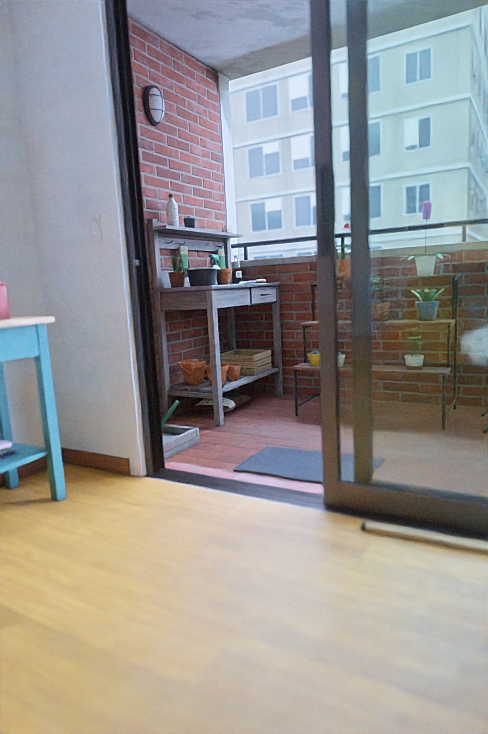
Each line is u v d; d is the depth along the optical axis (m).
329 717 0.968
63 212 2.240
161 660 1.140
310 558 1.528
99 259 2.179
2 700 1.051
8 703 1.042
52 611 1.338
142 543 1.673
